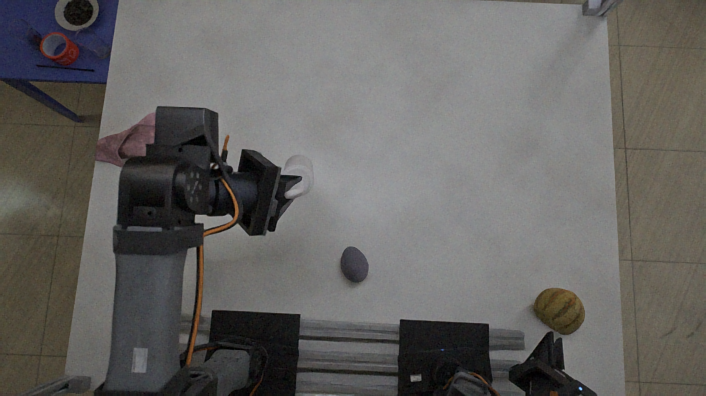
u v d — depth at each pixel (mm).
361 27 947
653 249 1699
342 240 873
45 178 1747
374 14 952
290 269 864
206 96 922
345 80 927
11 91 1806
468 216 880
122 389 352
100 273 863
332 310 851
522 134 908
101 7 1364
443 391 705
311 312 850
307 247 871
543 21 949
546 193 888
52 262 1693
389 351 839
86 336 844
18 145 1769
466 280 860
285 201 560
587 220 879
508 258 867
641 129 1777
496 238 873
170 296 371
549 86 925
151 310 359
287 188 528
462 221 879
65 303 1668
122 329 358
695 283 1678
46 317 1661
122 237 359
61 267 1690
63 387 801
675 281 1679
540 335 843
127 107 918
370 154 901
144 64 933
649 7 1864
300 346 840
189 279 861
